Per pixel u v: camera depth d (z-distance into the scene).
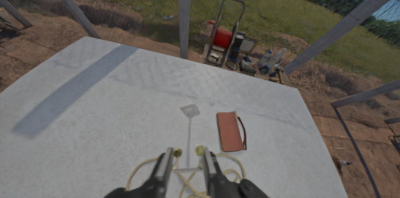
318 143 0.422
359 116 1.916
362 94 1.526
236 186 0.060
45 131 0.271
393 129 1.920
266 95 0.532
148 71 0.476
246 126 0.407
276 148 0.376
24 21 1.545
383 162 1.371
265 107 0.483
